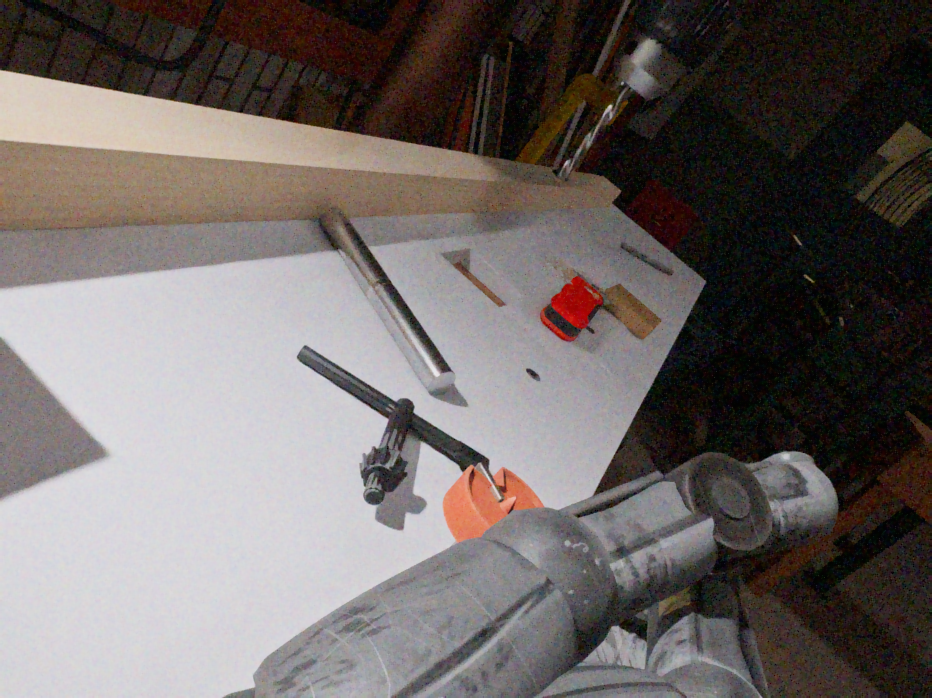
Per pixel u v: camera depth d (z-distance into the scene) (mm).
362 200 445
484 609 68
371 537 235
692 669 77
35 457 182
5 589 154
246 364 266
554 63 2120
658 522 89
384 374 323
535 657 67
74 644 153
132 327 243
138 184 276
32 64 1098
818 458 2061
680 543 87
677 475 96
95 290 247
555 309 514
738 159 4694
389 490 248
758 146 4632
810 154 4687
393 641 64
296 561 208
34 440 186
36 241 248
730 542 90
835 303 2864
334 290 358
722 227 4810
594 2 2348
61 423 195
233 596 186
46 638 151
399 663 62
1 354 201
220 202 327
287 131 386
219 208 330
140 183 277
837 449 2036
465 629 66
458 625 66
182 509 197
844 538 2270
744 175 4697
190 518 197
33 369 204
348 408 284
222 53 1392
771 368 3516
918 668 2341
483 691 62
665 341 723
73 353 218
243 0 791
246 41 840
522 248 661
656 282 968
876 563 2979
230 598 185
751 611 1916
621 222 1227
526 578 74
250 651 177
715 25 418
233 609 183
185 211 312
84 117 258
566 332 516
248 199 344
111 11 1139
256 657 177
